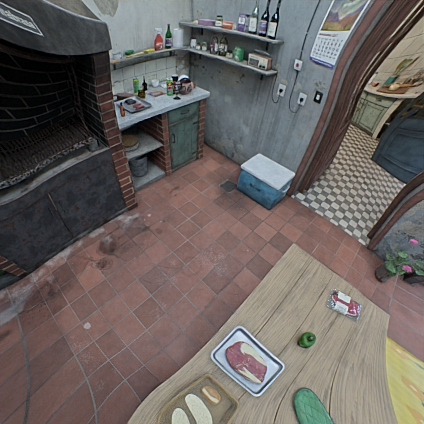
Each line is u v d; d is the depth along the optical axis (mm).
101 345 1573
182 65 2765
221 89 2719
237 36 2143
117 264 2051
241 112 2696
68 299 1778
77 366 1441
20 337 1546
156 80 2557
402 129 3022
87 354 1500
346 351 1004
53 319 1631
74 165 1686
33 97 1677
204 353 999
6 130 1683
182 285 1970
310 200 2813
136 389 1388
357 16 1498
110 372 1441
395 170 3346
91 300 1809
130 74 2321
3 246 1540
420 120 2906
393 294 2003
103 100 1559
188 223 2423
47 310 1671
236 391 880
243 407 836
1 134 1681
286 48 1884
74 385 1384
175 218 2455
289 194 2810
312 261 1367
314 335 992
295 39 1770
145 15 1987
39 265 1912
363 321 1110
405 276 2123
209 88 2839
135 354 1573
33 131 1807
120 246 2175
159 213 2483
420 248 1928
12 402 1384
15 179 1398
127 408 1323
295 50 1836
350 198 2906
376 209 2820
